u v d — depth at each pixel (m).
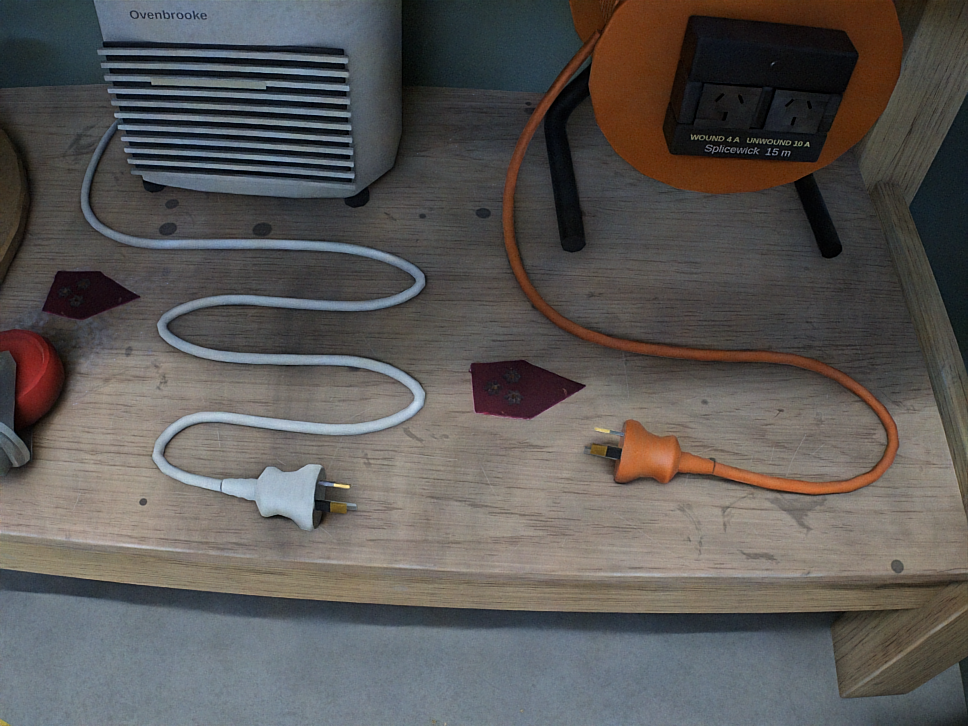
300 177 0.624
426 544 0.511
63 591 0.723
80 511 0.506
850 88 0.548
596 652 0.728
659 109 0.562
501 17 0.749
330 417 0.556
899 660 0.620
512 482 0.538
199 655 0.703
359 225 0.651
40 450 0.527
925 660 0.624
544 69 0.795
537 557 0.511
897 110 0.683
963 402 0.613
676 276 0.641
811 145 0.554
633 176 0.700
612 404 0.574
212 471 0.529
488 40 0.770
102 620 0.711
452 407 0.566
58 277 0.606
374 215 0.658
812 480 0.550
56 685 0.674
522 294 0.622
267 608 0.732
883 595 0.565
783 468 0.554
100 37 0.756
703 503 0.537
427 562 0.505
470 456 0.546
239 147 0.604
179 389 0.561
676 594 0.554
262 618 0.726
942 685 0.717
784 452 0.561
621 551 0.516
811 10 0.498
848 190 0.712
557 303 0.619
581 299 0.623
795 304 0.634
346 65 0.551
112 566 0.545
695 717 0.698
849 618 0.709
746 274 0.647
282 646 0.713
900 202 0.734
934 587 0.557
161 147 0.608
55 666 0.683
